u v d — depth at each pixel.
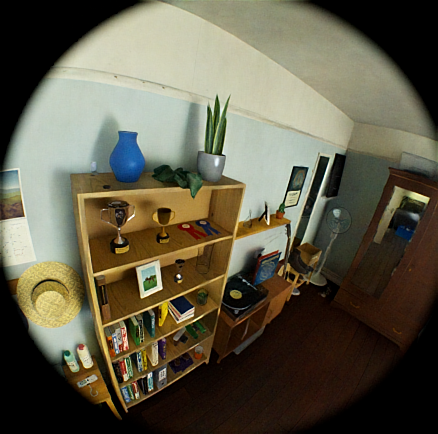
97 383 1.002
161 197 1.094
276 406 1.453
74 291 0.917
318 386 1.640
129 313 0.924
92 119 0.765
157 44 0.801
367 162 2.650
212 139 0.977
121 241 0.863
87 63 0.663
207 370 1.677
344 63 1.041
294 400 1.637
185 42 0.874
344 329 2.325
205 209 1.351
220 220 1.301
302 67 1.278
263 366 1.788
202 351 1.697
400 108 1.472
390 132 2.370
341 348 2.061
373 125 2.509
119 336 0.956
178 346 1.419
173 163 1.101
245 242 1.923
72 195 0.765
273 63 1.286
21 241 0.726
